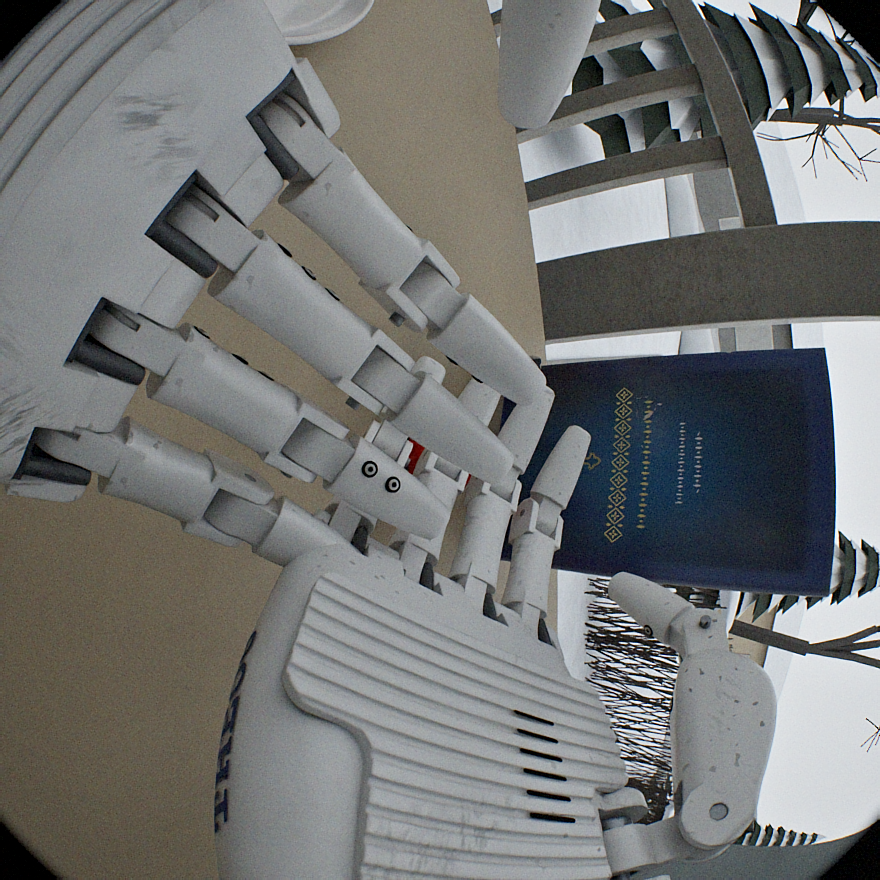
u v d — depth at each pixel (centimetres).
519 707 6.9
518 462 14.4
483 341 9.3
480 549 12.2
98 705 10.4
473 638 8.0
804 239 30.4
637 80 38.4
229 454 15.3
